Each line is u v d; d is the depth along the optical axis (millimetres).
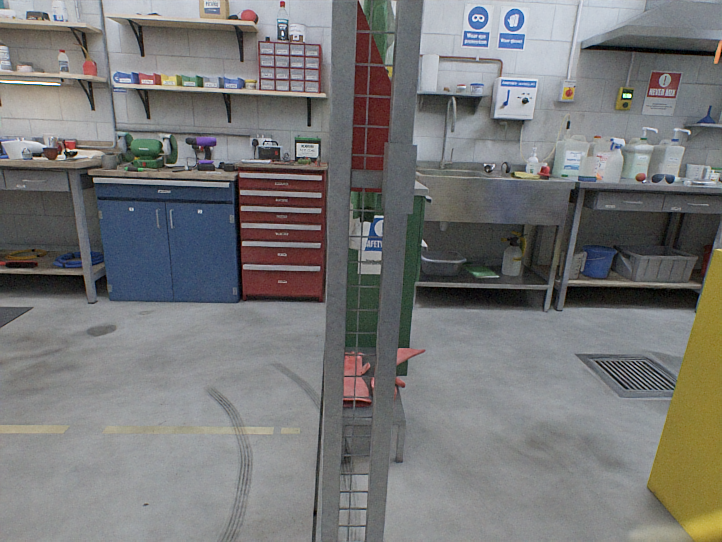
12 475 1504
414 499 1479
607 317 3086
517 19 3080
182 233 2872
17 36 2971
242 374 2176
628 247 3446
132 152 2926
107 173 2726
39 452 1612
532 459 1687
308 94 2976
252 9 2989
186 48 3040
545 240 3571
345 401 1671
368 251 2023
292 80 2974
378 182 801
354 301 2096
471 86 3112
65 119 3137
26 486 1462
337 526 1021
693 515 1377
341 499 1466
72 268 2969
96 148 3152
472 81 3189
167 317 2773
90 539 1287
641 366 2435
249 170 3084
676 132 3168
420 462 1647
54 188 2694
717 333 1308
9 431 1711
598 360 2479
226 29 2982
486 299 3324
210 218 2852
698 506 1359
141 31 2992
